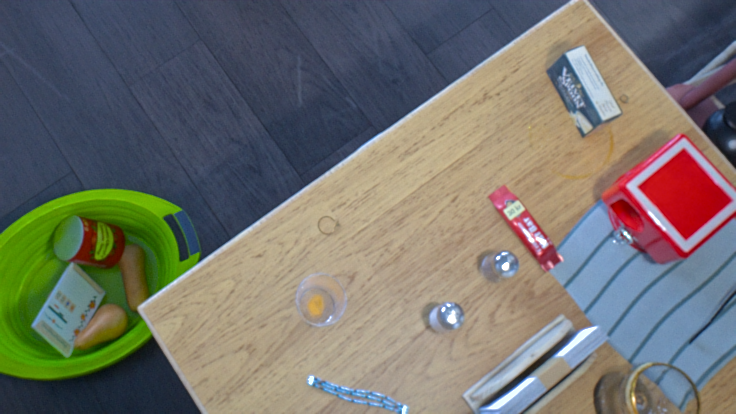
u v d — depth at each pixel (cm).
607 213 153.2
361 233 152.1
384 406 143.9
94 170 229.6
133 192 212.9
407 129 157.3
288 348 146.7
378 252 151.2
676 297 149.4
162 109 234.3
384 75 237.3
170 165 230.1
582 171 155.4
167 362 216.3
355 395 144.7
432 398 144.6
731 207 140.5
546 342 139.2
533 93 159.4
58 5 242.6
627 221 147.0
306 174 229.6
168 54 238.8
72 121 233.3
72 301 212.7
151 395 214.2
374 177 154.8
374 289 149.4
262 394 144.7
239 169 229.8
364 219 152.8
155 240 219.5
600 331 135.2
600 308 148.7
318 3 243.2
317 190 154.1
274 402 144.3
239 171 229.7
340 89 236.2
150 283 220.9
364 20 241.8
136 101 235.0
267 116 233.9
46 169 229.7
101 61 238.1
